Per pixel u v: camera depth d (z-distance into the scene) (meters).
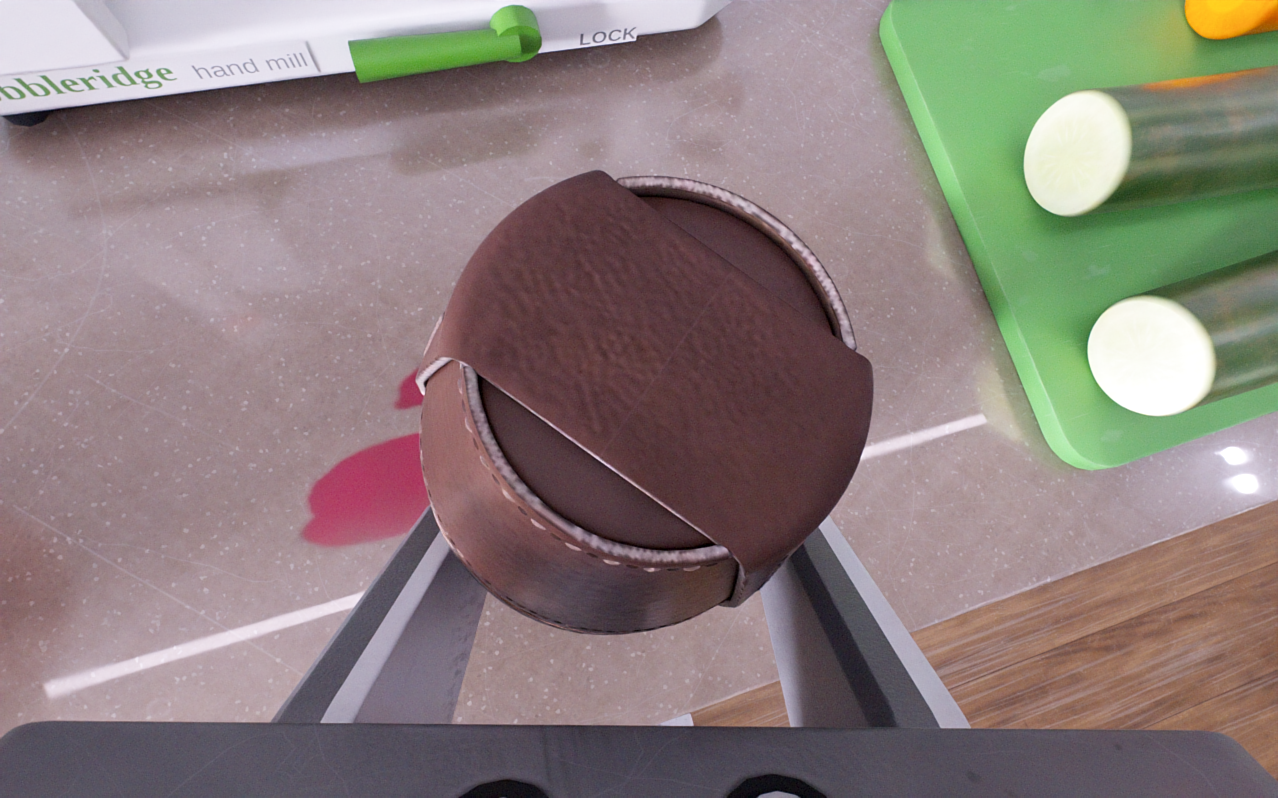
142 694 0.177
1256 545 1.295
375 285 0.211
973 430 0.234
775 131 0.249
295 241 0.210
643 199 0.055
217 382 0.197
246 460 0.194
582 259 0.051
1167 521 0.238
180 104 0.214
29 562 0.179
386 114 0.225
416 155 0.223
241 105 0.217
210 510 0.189
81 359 0.193
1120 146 0.209
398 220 0.217
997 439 0.235
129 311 0.198
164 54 0.186
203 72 0.195
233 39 0.188
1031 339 0.235
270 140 0.216
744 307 0.052
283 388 0.200
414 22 0.200
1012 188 0.248
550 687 0.193
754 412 0.050
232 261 0.206
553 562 0.053
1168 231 0.256
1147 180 0.216
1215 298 0.201
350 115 0.223
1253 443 0.252
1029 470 0.234
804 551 0.094
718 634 0.204
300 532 0.192
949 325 0.242
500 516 0.053
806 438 0.051
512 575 0.064
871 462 0.225
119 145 0.208
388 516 0.196
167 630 0.181
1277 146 0.222
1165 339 0.205
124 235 0.202
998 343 0.244
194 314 0.200
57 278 0.196
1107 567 1.233
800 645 0.089
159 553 0.185
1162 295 0.206
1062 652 1.182
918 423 0.231
